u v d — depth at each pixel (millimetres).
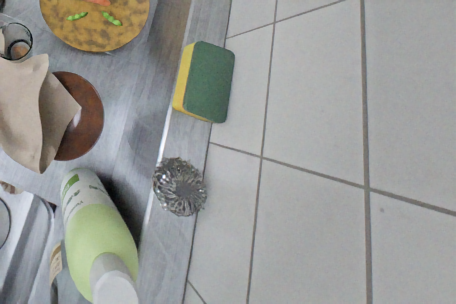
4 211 606
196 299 228
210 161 274
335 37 191
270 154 209
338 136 166
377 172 142
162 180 250
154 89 358
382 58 158
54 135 381
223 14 334
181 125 289
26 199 620
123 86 448
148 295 239
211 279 220
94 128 381
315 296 149
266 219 193
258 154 220
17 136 360
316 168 172
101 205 261
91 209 253
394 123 142
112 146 417
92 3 489
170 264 247
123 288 182
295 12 236
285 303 162
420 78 139
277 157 202
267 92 234
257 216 201
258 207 202
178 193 243
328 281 145
